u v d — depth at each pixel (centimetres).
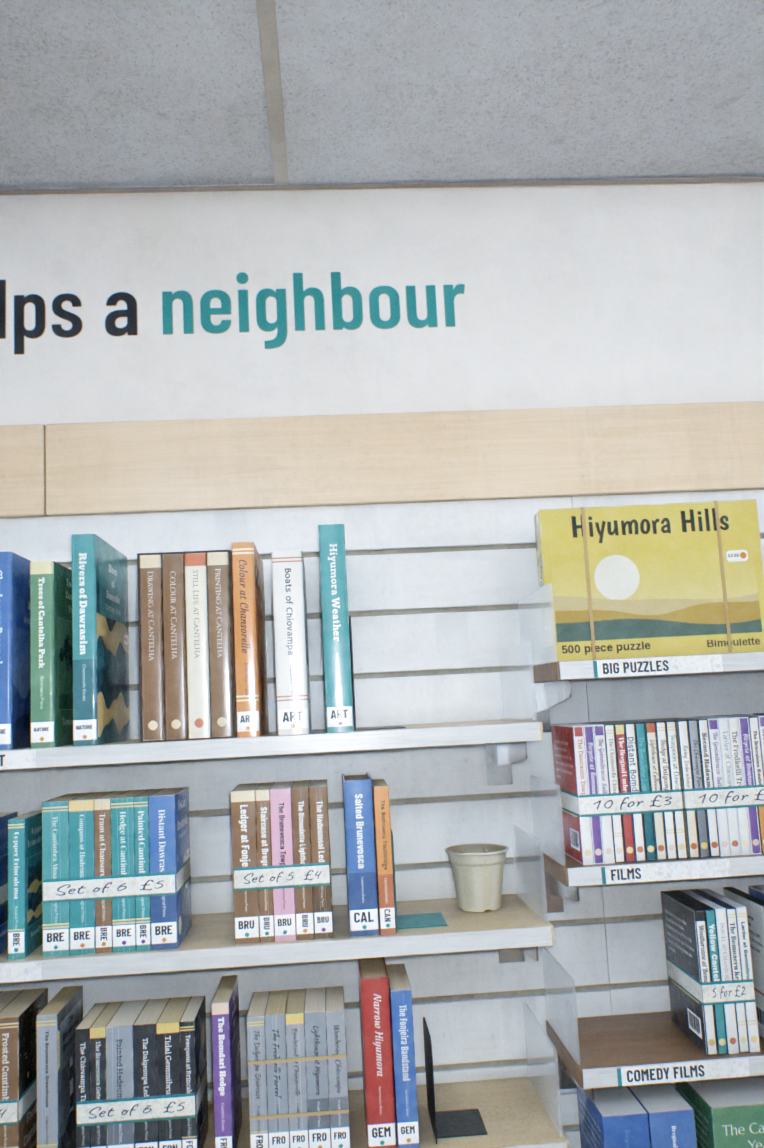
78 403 155.9
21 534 150.7
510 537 155.1
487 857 135.6
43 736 124.7
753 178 166.2
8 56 127.1
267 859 126.1
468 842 148.2
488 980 145.6
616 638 143.5
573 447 156.5
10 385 155.7
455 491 154.4
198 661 127.1
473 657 152.1
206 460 152.8
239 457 153.1
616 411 157.7
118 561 142.7
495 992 146.6
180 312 158.9
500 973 145.9
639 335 163.0
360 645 151.4
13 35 123.3
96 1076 121.4
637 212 166.0
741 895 138.1
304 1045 123.3
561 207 165.3
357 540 153.6
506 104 142.5
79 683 125.8
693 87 140.7
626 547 145.3
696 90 141.5
